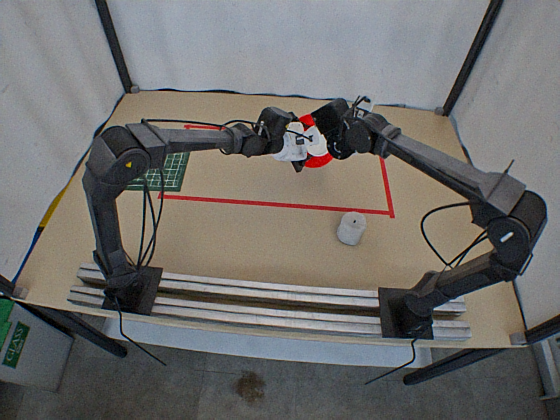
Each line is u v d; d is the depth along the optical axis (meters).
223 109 1.271
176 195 0.999
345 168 1.081
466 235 0.922
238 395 1.345
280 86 1.304
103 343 1.216
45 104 0.888
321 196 1.005
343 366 1.423
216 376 1.391
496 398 1.307
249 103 1.297
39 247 0.876
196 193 1.006
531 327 0.730
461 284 0.512
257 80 1.290
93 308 0.774
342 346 1.259
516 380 1.349
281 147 0.761
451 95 1.202
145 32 1.159
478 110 1.070
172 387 1.356
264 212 0.965
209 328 0.755
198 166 1.077
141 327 1.291
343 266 0.859
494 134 0.983
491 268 0.445
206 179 1.042
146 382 1.364
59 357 1.336
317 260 0.869
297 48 1.175
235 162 1.090
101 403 1.298
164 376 1.383
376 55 1.140
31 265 0.840
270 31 1.123
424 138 1.189
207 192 1.009
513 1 0.856
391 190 1.025
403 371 1.404
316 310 0.785
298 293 0.777
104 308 0.729
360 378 1.390
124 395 1.325
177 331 1.286
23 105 0.795
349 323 0.732
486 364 1.406
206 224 0.936
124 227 0.924
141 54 1.226
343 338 0.743
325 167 1.082
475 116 1.090
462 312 0.751
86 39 1.035
